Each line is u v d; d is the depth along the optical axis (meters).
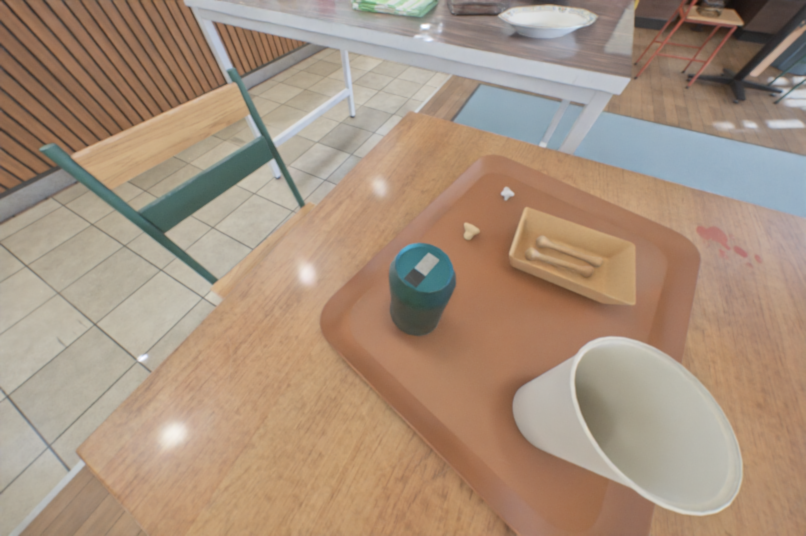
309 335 0.314
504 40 0.637
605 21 0.723
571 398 0.158
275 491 0.233
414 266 0.230
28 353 1.011
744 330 0.317
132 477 0.239
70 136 1.478
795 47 2.417
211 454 0.248
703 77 2.314
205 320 0.324
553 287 0.348
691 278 0.340
